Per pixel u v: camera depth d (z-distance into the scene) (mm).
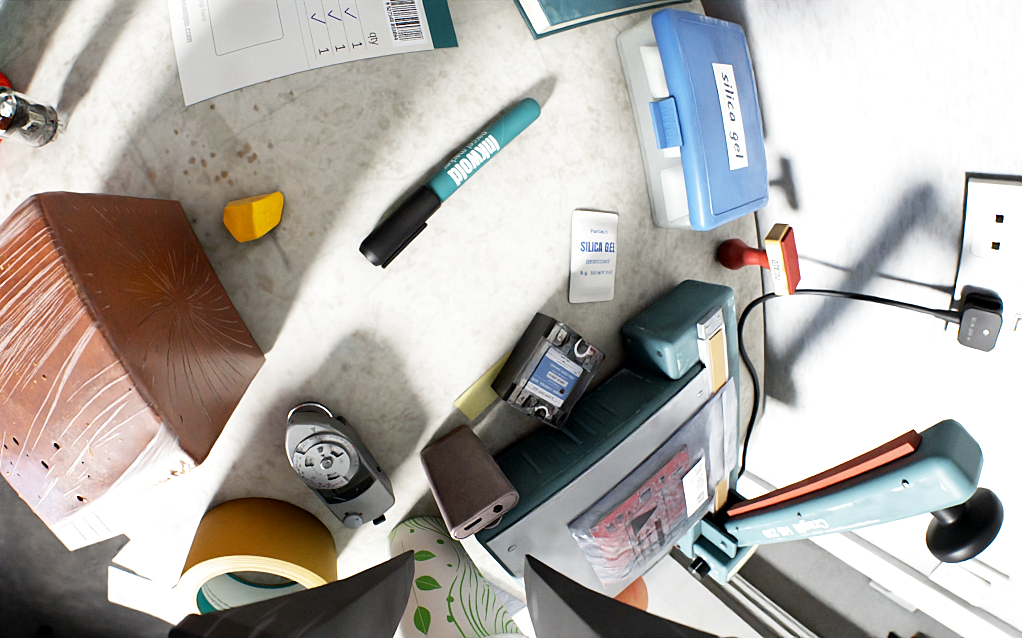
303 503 194
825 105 213
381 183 173
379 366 196
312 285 171
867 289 255
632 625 58
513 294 219
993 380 153
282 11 128
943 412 208
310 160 156
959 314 159
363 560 221
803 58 205
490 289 212
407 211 167
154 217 106
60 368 61
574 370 223
